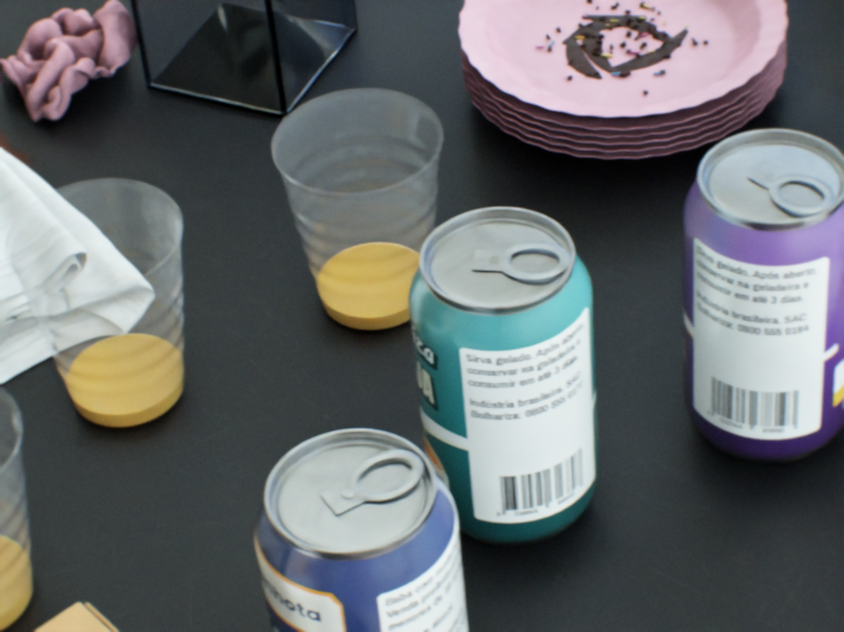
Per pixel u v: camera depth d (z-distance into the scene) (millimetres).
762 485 895
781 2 1071
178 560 890
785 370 860
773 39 1051
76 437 946
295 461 757
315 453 757
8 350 985
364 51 1132
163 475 925
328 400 950
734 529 879
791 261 826
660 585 862
